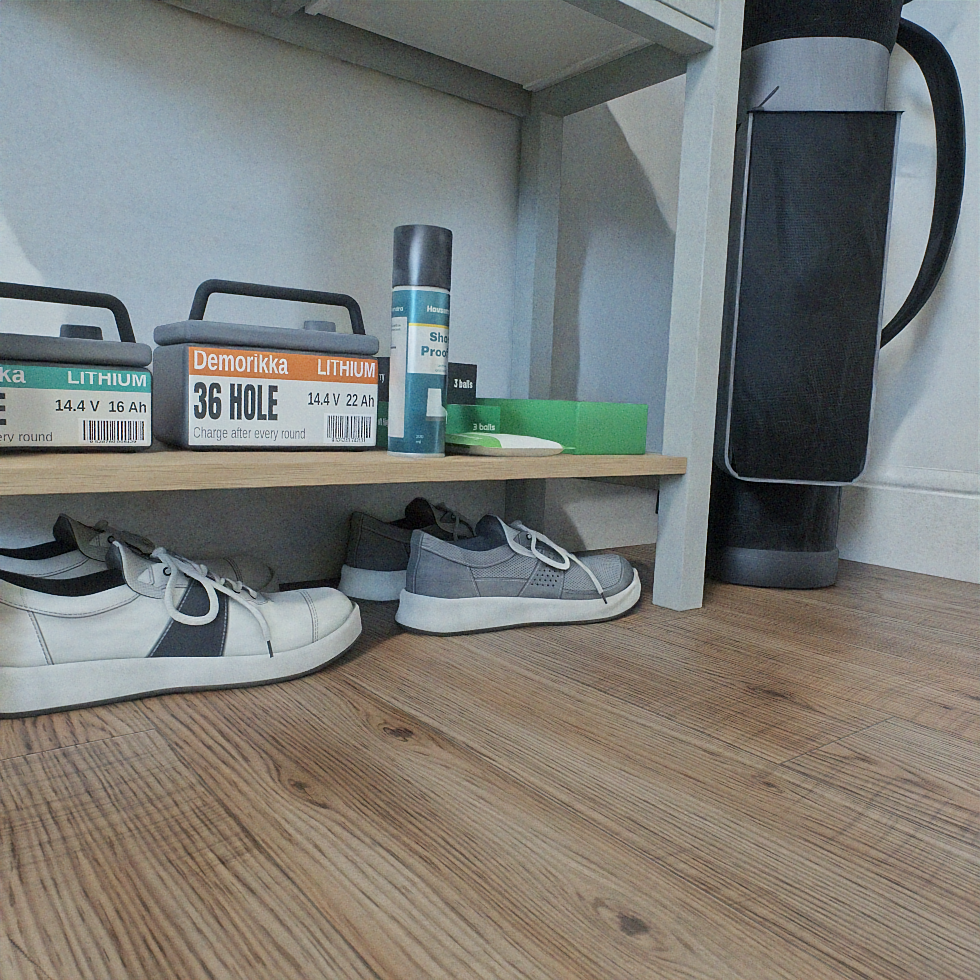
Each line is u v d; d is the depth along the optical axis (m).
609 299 1.251
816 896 0.381
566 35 0.892
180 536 0.877
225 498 0.903
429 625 0.769
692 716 0.599
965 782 0.508
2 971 0.311
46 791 0.449
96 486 0.528
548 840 0.420
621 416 0.877
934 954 0.343
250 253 0.906
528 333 1.088
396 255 0.699
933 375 1.180
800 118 0.932
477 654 0.724
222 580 0.638
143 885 0.368
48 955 0.320
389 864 0.393
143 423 0.629
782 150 0.935
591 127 1.191
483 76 1.018
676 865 0.402
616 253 1.250
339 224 0.967
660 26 0.805
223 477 0.578
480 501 1.121
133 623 0.583
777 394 0.957
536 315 1.086
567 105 1.028
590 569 0.862
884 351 1.234
